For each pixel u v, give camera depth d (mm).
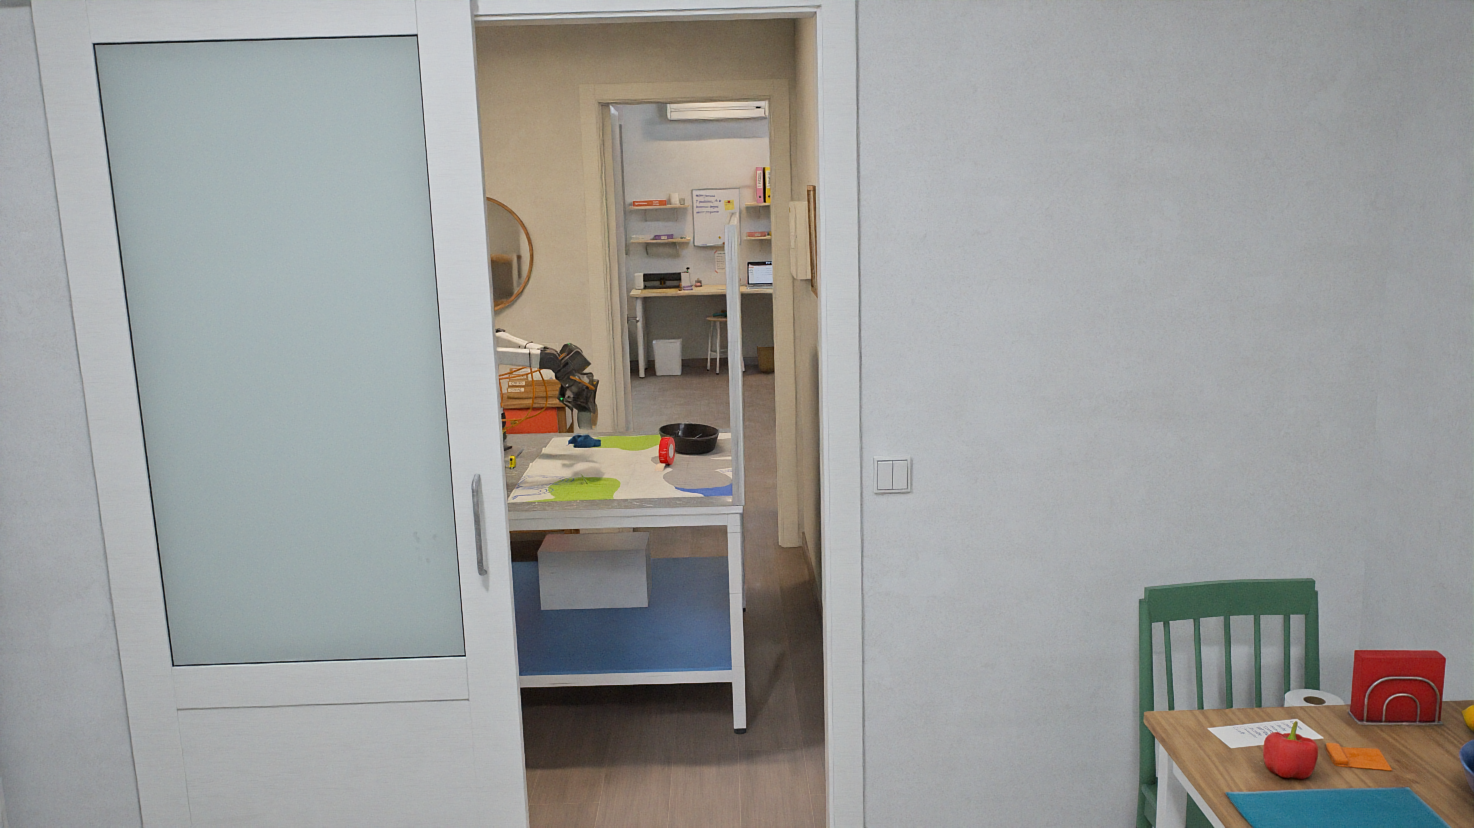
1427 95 2502
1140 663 2625
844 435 2712
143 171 2534
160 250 2566
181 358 2611
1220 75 2587
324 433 2649
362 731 2782
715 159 11112
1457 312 2424
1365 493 2775
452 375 2622
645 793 3573
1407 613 2637
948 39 2562
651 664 3924
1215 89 2593
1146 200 2636
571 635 4192
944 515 2765
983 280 2663
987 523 2771
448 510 2689
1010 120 2597
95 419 2625
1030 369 2703
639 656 3992
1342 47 2581
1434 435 2516
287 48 2492
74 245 2553
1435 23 2467
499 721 2780
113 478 2652
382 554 2705
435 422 2650
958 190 2624
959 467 2744
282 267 2578
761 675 4387
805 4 2531
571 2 2521
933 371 2700
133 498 2661
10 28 2521
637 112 11017
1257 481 2764
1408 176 2581
